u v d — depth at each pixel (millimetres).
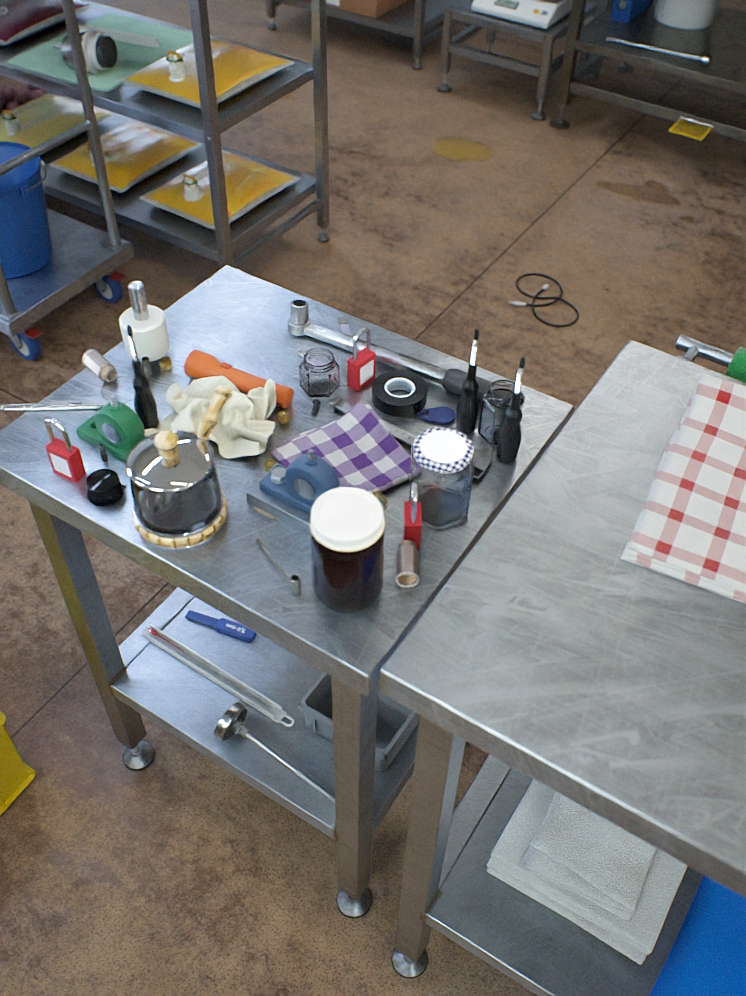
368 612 1003
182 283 2828
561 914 1280
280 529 1081
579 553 962
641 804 776
